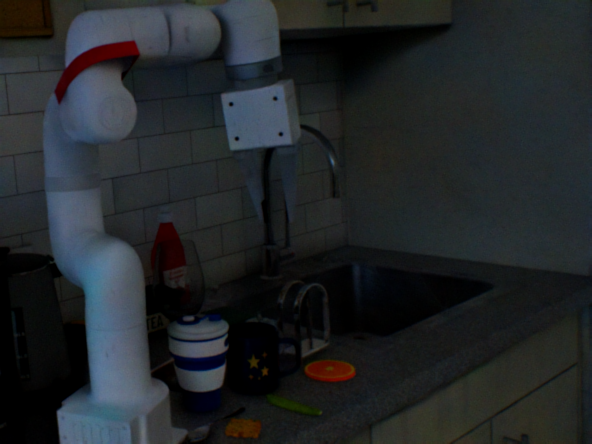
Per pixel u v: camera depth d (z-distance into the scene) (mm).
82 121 942
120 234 1613
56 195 1069
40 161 1484
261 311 1716
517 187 1726
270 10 1023
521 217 1730
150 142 1647
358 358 1279
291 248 1826
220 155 1775
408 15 1660
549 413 1578
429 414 1301
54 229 1075
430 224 1908
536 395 1538
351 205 2083
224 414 1111
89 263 977
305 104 1944
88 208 1080
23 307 1167
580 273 1649
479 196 1799
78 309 1560
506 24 1691
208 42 984
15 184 1454
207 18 981
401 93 1916
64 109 983
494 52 1721
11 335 982
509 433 1478
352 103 2032
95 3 1498
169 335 1123
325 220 2021
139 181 1635
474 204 1811
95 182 1086
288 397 1150
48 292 1196
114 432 946
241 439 1031
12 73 1436
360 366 1244
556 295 1515
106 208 1587
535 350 1523
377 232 2031
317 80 1966
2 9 1405
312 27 1472
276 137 1055
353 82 2019
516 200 1733
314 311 1824
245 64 1030
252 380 1157
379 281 1845
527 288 1575
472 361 1296
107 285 963
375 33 1947
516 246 1748
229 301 1658
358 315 1891
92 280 971
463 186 1826
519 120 1701
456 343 1308
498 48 1713
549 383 1570
